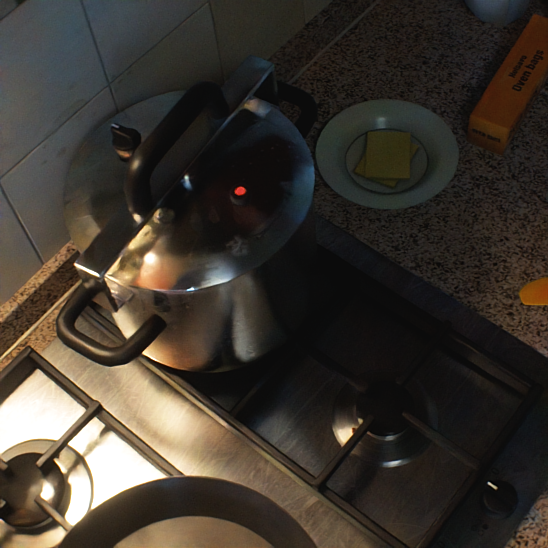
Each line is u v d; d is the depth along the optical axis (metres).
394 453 0.854
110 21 0.835
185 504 0.787
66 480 0.871
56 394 0.922
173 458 0.874
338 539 0.818
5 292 0.926
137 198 0.712
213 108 0.758
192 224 0.741
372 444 0.860
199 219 0.742
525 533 0.810
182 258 0.728
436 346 0.914
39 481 0.845
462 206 1.011
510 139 1.041
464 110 1.087
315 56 1.153
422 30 1.168
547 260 0.963
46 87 0.815
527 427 0.859
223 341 0.813
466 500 0.826
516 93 1.029
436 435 0.819
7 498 0.839
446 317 0.931
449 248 0.983
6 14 0.728
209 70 1.007
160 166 0.751
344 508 0.801
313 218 0.813
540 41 1.072
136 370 0.929
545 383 0.881
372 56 1.149
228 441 0.879
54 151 0.872
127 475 0.869
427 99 1.101
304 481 0.820
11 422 0.909
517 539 0.808
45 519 0.828
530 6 1.177
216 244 0.731
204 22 0.951
